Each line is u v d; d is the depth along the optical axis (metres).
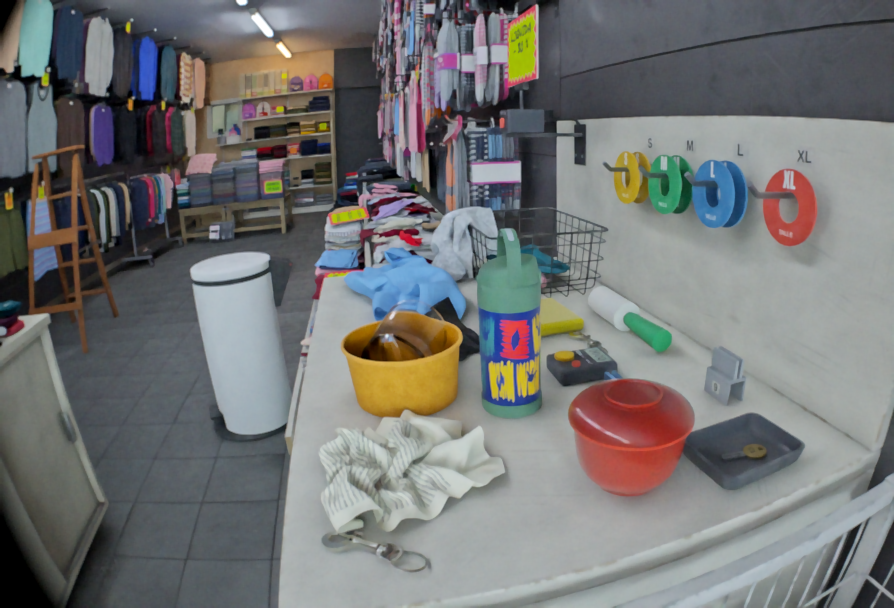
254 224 7.262
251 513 1.411
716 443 0.517
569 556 0.374
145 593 0.948
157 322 3.070
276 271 1.909
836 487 0.456
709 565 0.413
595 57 1.071
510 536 0.398
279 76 7.547
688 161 0.776
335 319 0.904
